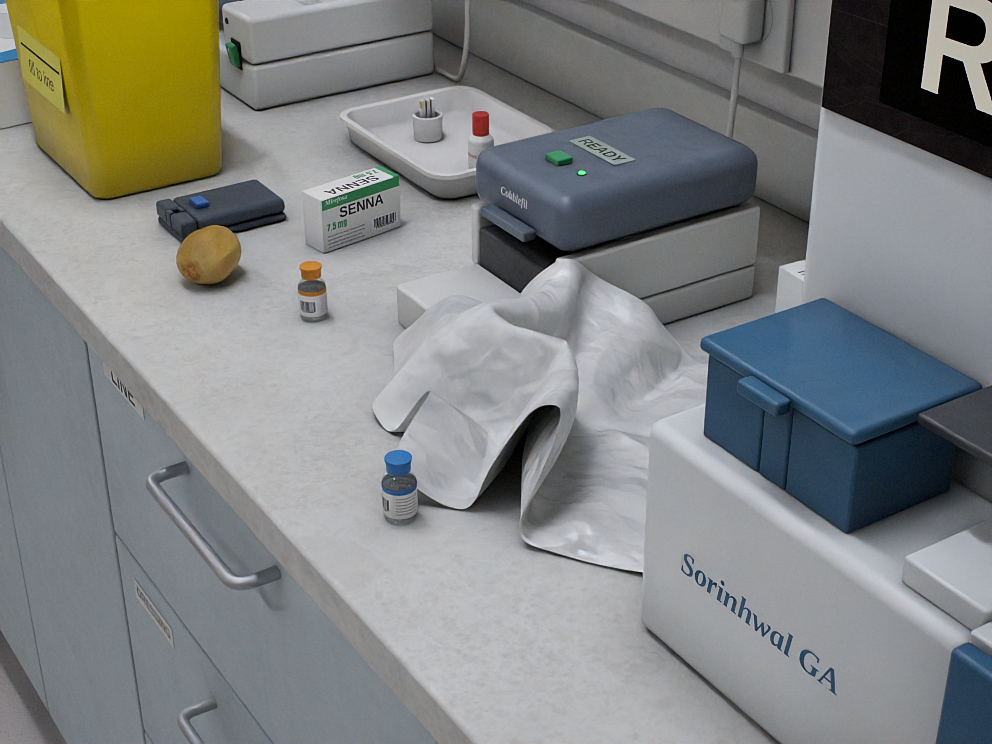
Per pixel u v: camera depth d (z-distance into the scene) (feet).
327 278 4.375
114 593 5.074
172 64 4.748
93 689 5.757
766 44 4.421
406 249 4.535
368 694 3.358
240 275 4.394
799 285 3.918
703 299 4.155
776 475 2.631
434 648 2.999
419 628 3.051
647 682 2.912
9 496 6.149
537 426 3.411
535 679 2.921
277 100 5.535
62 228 4.674
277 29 5.422
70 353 4.725
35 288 4.877
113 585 5.056
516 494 3.448
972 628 2.303
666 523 2.865
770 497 2.615
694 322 4.138
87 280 4.372
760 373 2.575
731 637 2.785
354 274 4.395
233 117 5.469
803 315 2.747
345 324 4.138
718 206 4.051
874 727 2.508
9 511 6.204
